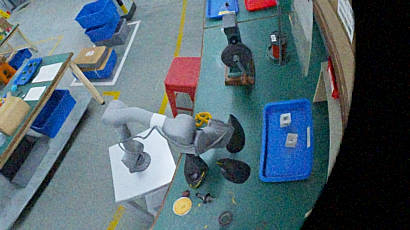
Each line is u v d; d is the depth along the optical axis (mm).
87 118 2338
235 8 977
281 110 465
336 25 115
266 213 284
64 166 2009
